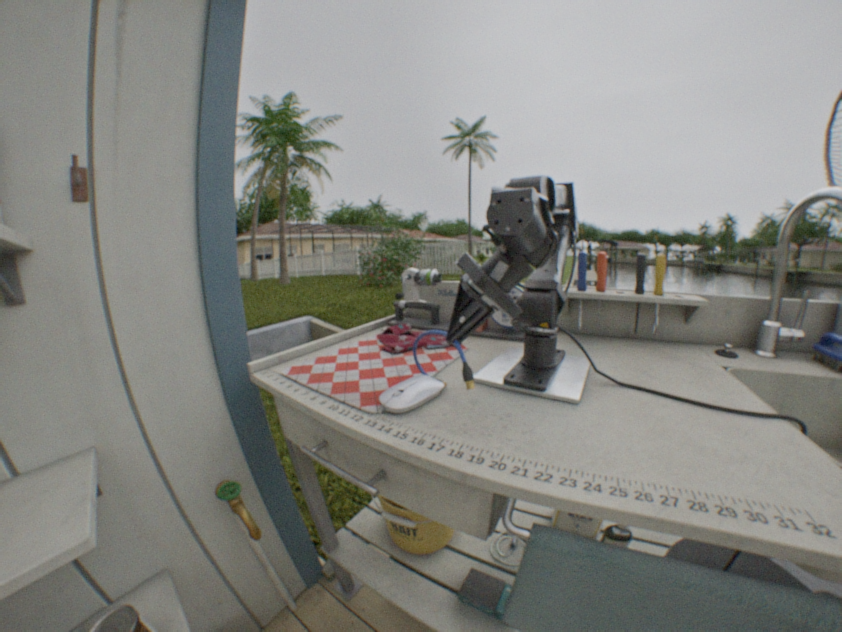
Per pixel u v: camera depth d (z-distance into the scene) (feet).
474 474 0.831
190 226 1.463
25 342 0.747
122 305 1.144
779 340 1.188
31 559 0.415
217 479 1.624
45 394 0.809
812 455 0.503
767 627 0.318
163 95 1.134
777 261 1.159
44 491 0.643
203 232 1.508
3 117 0.582
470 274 1.193
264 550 1.887
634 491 0.617
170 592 1.043
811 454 0.507
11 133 0.618
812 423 0.916
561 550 0.645
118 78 0.914
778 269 1.156
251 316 12.763
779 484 0.463
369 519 2.483
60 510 0.592
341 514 3.792
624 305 1.992
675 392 1.093
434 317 2.692
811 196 0.863
